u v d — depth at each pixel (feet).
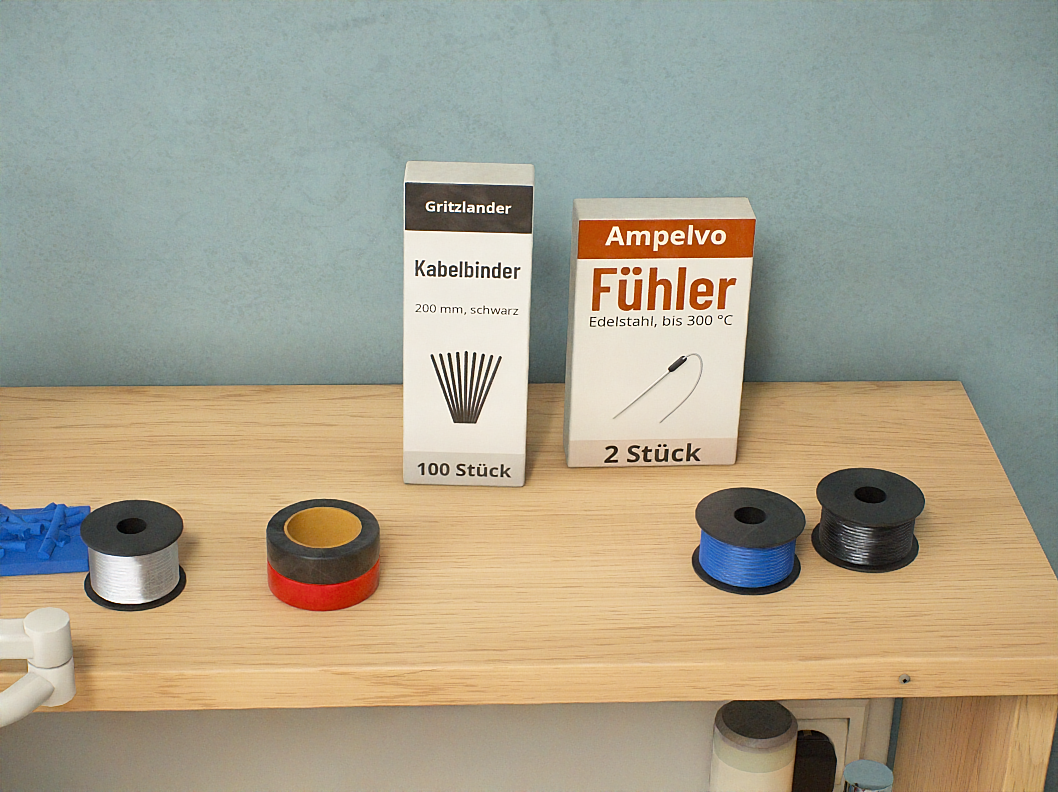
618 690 3.775
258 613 3.846
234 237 4.397
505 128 4.324
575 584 3.953
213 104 4.259
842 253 4.506
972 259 4.533
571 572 3.986
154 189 4.335
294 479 4.235
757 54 4.285
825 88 4.329
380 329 4.518
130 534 3.834
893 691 3.816
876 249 4.507
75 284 4.423
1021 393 4.695
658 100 4.317
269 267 4.434
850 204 4.454
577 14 4.221
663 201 4.125
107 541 3.813
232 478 4.232
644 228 4.064
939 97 4.354
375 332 4.520
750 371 4.624
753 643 3.813
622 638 3.814
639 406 4.246
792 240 4.484
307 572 3.816
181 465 4.267
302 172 4.339
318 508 3.938
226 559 3.989
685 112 4.333
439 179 3.937
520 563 4.007
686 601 3.917
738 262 4.114
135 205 4.349
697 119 4.342
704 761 4.884
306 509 3.934
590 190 4.400
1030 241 4.522
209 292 4.451
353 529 3.930
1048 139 4.414
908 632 3.855
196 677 3.702
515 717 4.790
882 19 4.268
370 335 4.523
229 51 4.209
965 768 4.319
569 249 4.460
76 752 4.755
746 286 4.140
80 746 4.748
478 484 4.227
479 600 3.901
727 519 3.960
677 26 4.246
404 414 4.155
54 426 4.382
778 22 4.256
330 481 4.233
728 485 4.264
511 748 4.830
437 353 4.091
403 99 4.280
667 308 4.148
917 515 3.997
